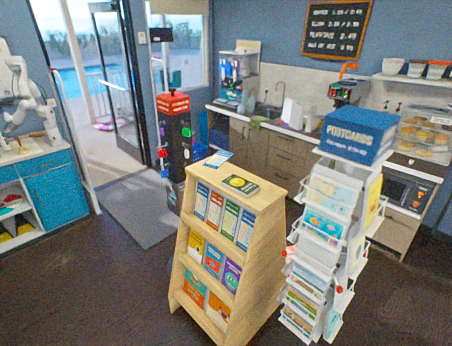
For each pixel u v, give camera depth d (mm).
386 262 2354
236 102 3367
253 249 1297
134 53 3044
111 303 1996
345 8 2478
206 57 3832
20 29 2285
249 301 1513
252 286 1464
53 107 2657
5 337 1802
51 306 1978
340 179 869
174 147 1619
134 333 1809
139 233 2632
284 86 3113
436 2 2067
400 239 2279
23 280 2173
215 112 3614
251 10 3197
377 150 776
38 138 2476
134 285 2130
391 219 2273
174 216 2862
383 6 2292
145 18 3008
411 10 2177
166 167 1711
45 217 2449
